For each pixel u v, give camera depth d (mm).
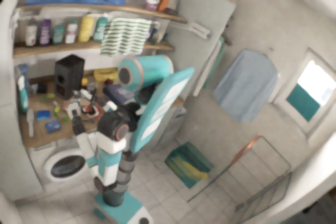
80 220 1304
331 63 1094
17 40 812
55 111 1003
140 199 1767
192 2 1483
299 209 952
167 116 1902
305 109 1481
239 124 1967
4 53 445
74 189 1521
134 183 1893
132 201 1503
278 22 1378
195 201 1996
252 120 1756
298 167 1494
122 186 1166
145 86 706
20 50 775
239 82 1734
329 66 1189
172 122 2237
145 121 694
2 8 314
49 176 1138
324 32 1056
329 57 1095
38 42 918
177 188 2058
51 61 1162
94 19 1186
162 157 2348
